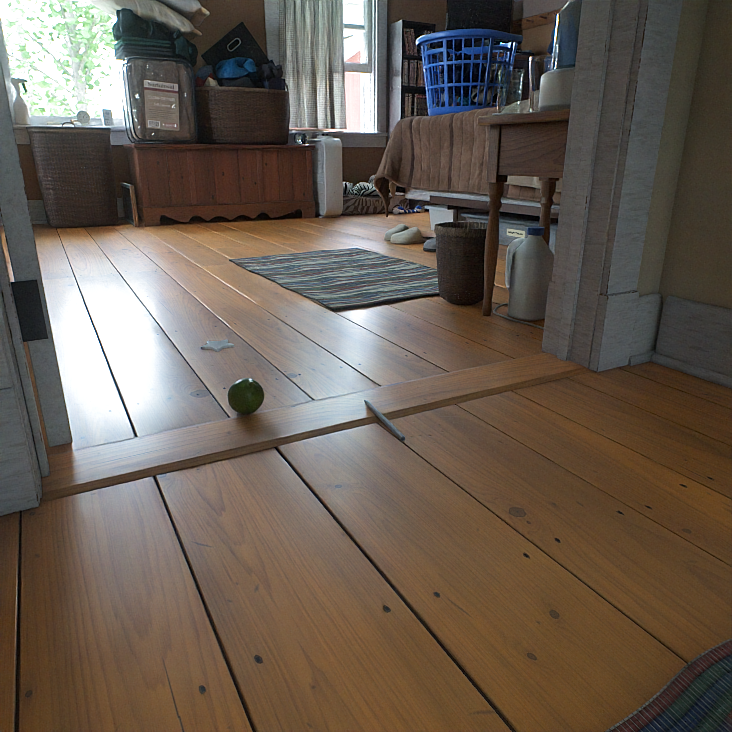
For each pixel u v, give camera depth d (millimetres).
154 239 3203
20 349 779
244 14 4143
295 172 4148
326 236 3339
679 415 1061
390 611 606
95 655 550
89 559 680
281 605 613
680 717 481
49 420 904
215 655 550
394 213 4575
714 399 1131
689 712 485
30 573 657
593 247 1216
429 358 1353
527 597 624
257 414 1046
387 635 575
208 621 591
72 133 3497
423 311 1754
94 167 3608
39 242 3083
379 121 4859
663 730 470
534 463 895
